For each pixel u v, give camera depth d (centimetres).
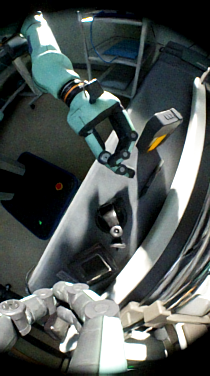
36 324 71.9
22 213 69.2
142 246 20.3
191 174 17.9
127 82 71.2
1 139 116.1
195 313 8.2
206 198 17.8
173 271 20.7
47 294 8.7
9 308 5.0
